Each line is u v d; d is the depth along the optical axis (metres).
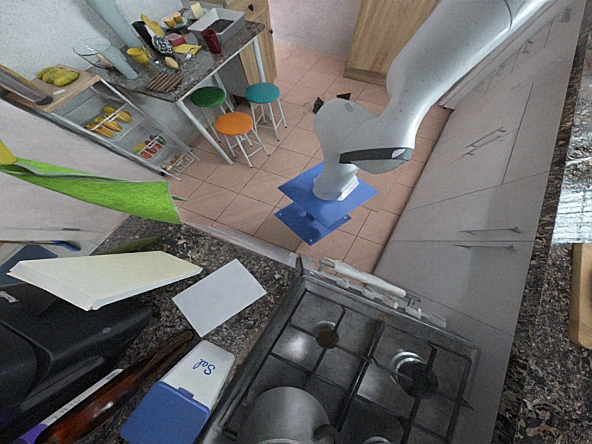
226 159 1.415
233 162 1.533
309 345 0.374
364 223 1.317
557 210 0.414
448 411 0.333
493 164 0.719
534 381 0.308
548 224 0.412
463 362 0.358
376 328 0.370
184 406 0.218
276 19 1.832
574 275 0.360
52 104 0.688
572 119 0.509
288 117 1.699
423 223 0.915
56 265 0.213
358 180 0.659
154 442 0.208
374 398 0.342
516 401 0.304
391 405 0.338
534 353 0.321
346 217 1.324
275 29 1.925
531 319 0.346
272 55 1.473
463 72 0.204
